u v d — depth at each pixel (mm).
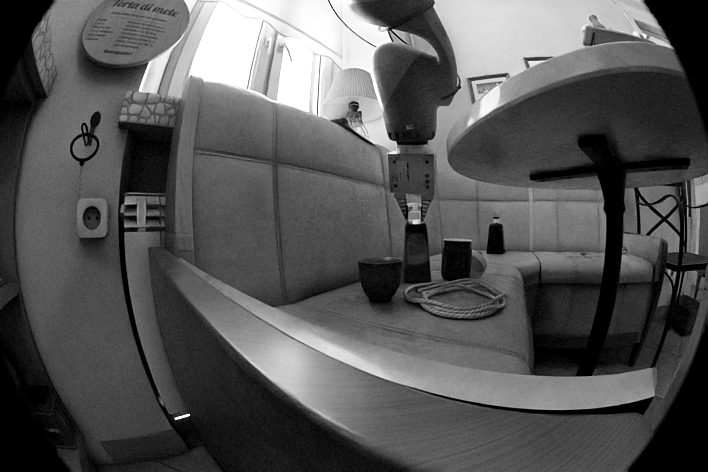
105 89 226
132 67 262
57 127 150
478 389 52
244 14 718
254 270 370
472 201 1140
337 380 64
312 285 472
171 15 267
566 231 837
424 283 466
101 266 263
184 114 285
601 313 261
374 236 668
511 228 1032
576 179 422
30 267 113
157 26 250
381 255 690
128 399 244
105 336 246
